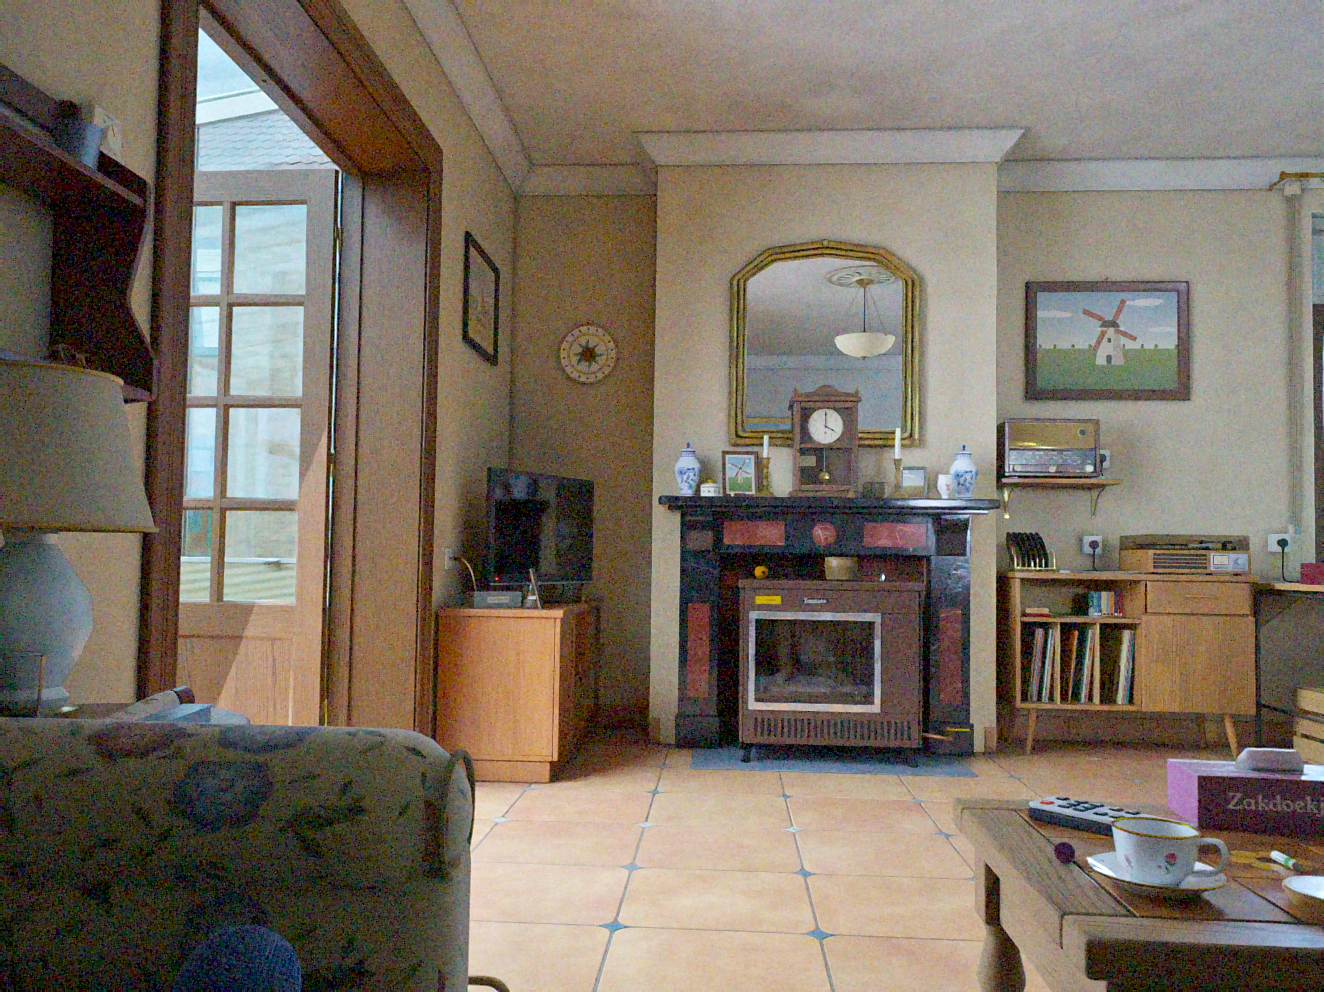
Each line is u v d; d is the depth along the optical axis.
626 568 5.082
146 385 1.643
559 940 2.248
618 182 5.129
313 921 0.827
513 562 4.232
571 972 2.076
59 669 1.301
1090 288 4.980
